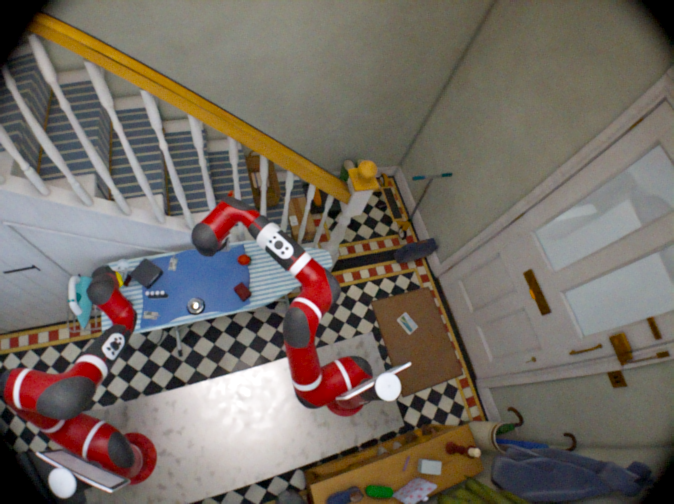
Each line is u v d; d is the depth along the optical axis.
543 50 1.614
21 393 0.683
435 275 2.948
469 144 2.293
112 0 1.271
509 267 2.143
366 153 2.906
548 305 1.889
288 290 1.701
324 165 2.894
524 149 1.872
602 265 1.544
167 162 1.137
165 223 1.468
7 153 1.024
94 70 0.750
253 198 2.215
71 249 1.400
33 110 1.219
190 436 1.354
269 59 1.825
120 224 1.355
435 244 2.815
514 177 1.980
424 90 2.391
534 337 2.047
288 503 2.019
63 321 2.123
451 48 2.089
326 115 2.359
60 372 2.007
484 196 2.248
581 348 1.716
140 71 0.822
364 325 2.627
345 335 2.561
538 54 1.648
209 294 1.603
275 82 1.982
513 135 1.926
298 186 2.756
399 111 2.530
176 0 1.380
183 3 1.404
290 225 2.450
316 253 1.819
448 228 2.684
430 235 2.941
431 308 2.809
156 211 1.360
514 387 2.252
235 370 2.287
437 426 2.296
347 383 1.231
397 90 2.322
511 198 2.031
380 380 1.036
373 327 2.637
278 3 1.545
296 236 2.447
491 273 2.332
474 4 1.815
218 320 2.397
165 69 1.680
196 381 2.201
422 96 2.444
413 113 2.594
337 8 1.653
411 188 3.104
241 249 1.730
